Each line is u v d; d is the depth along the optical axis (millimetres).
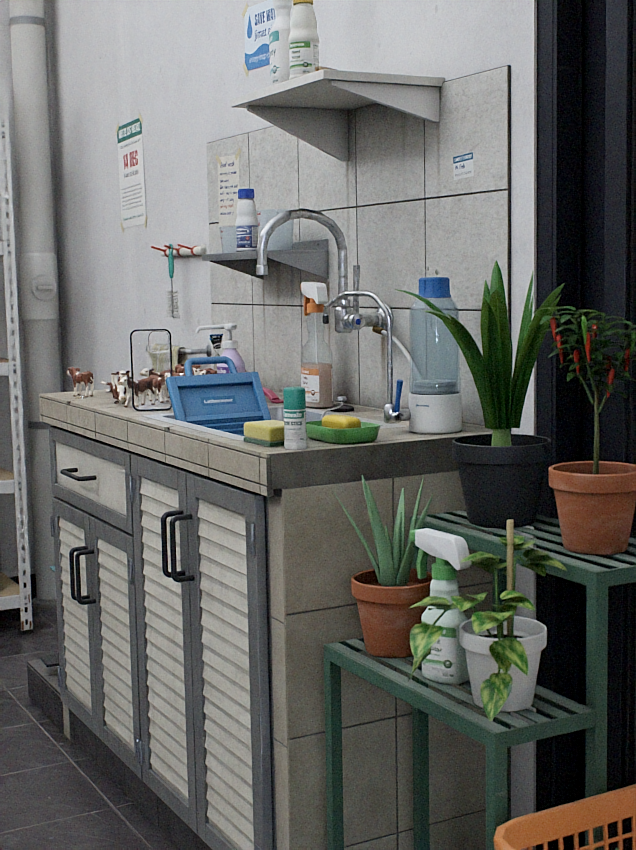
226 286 3088
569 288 2020
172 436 2238
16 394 4328
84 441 2716
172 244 3402
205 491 2134
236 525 2041
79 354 4207
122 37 3627
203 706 2224
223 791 2172
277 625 1966
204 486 2136
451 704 1630
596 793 1612
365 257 2486
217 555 2120
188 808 2318
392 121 2362
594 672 1595
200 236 3228
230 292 3069
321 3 2584
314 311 2532
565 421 2041
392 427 2194
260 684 1997
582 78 1992
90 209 3996
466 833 2151
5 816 2637
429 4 2239
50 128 4298
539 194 2013
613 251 1879
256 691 2006
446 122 2206
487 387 1849
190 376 2506
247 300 2986
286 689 1957
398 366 2406
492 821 1542
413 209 2320
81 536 2798
